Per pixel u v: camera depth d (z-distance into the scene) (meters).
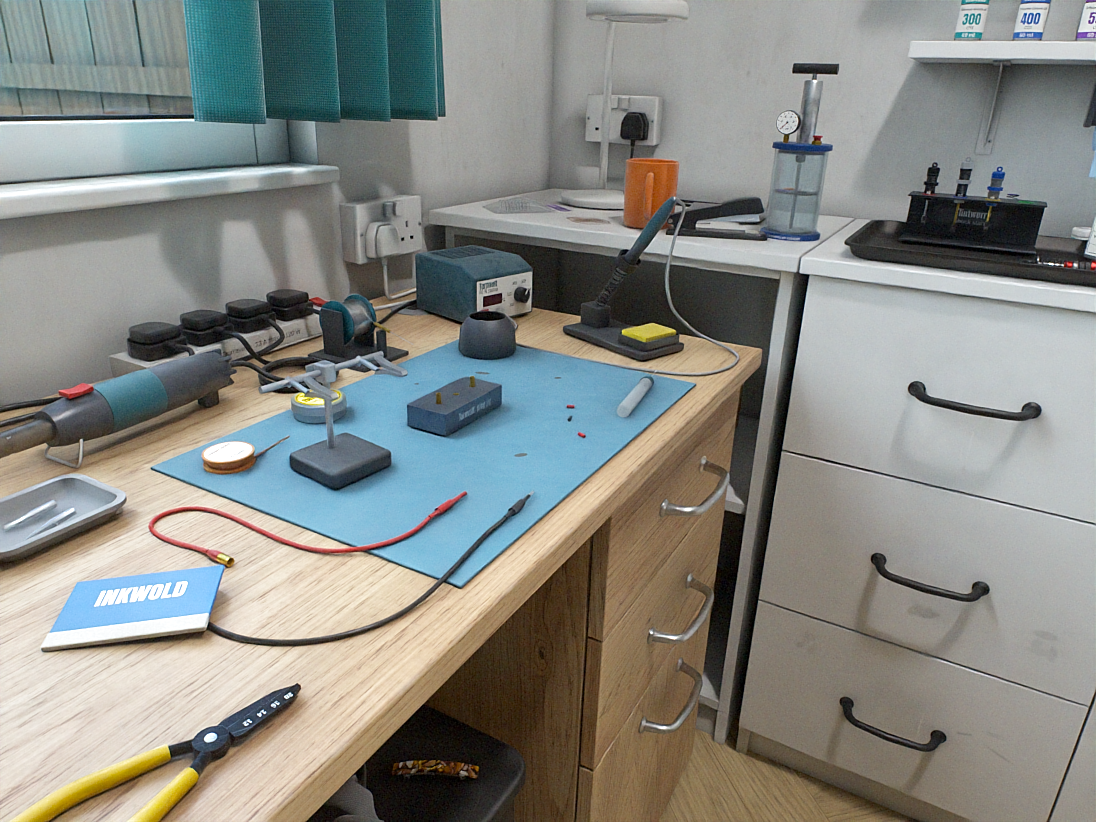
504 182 1.478
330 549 0.544
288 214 1.041
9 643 0.451
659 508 0.839
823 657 1.177
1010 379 0.935
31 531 0.556
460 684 0.893
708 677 1.381
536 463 0.683
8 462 0.659
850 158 1.330
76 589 0.487
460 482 0.646
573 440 0.731
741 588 1.234
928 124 1.259
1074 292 0.866
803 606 1.167
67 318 0.814
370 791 0.707
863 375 1.018
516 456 0.695
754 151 1.404
